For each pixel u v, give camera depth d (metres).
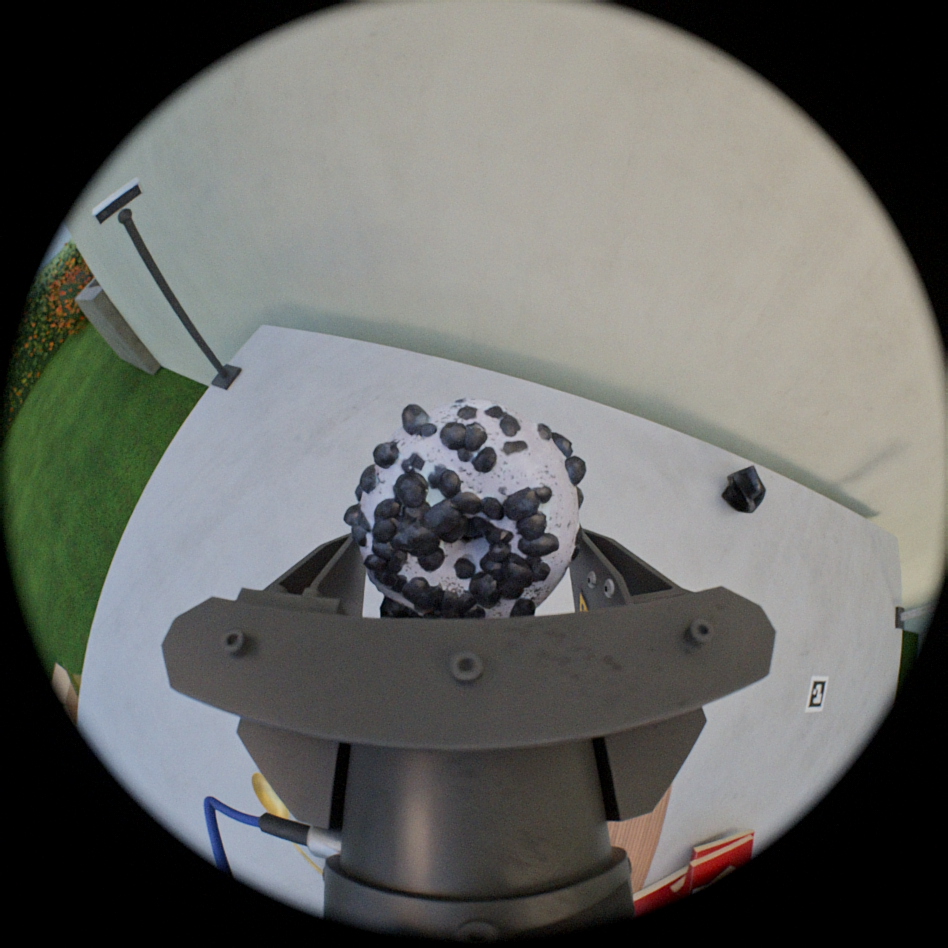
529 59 0.197
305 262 0.634
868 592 0.367
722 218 0.289
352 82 0.253
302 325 0.858
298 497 0.468
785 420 0.497
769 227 0.258
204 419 0.535
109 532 1.230
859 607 0.356
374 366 0.592
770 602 0.391
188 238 0.617
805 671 0.321
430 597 0.095
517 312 0.593
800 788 0.199
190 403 1.686
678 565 0.429
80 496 1.312
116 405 1.707
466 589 0.100
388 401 0.553
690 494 0.484
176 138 0.300
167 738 0.252
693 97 0.168
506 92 0.250
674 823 0.232
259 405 0.550
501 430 0.091
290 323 0.867
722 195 0.262
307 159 0.392
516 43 0.179
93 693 0.238
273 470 0.487
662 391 0.608
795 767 0.229
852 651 0.314
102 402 1.734
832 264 0.231
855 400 0.355
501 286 0.554
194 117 0.262
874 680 0.262
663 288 0.429
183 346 1.342
